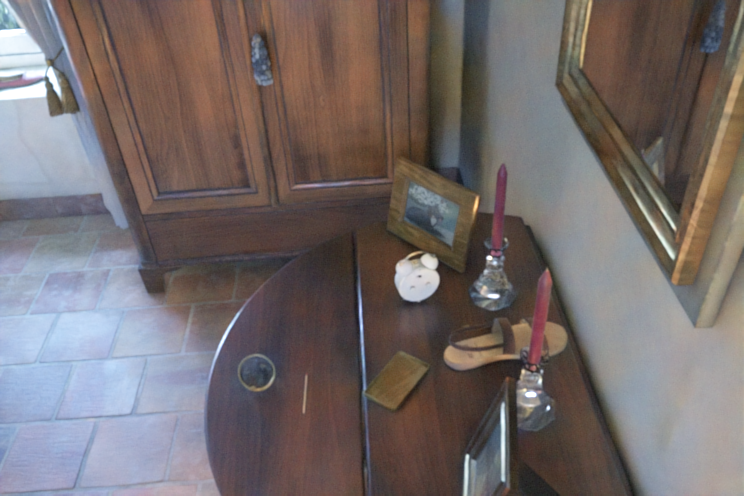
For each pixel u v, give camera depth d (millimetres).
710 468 878
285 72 2088
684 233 784
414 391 1273
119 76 2066
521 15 1692
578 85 1163
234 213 2406
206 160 2276
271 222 2437
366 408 1250
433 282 1431
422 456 1163
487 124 2253
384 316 1434
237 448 1198
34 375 2326
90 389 2262
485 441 1067
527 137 1721
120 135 2188
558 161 1463
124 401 2213
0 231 3011
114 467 2019
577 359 1343
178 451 2050
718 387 842
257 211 2405
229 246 2499
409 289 1422
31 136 2817
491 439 1048
